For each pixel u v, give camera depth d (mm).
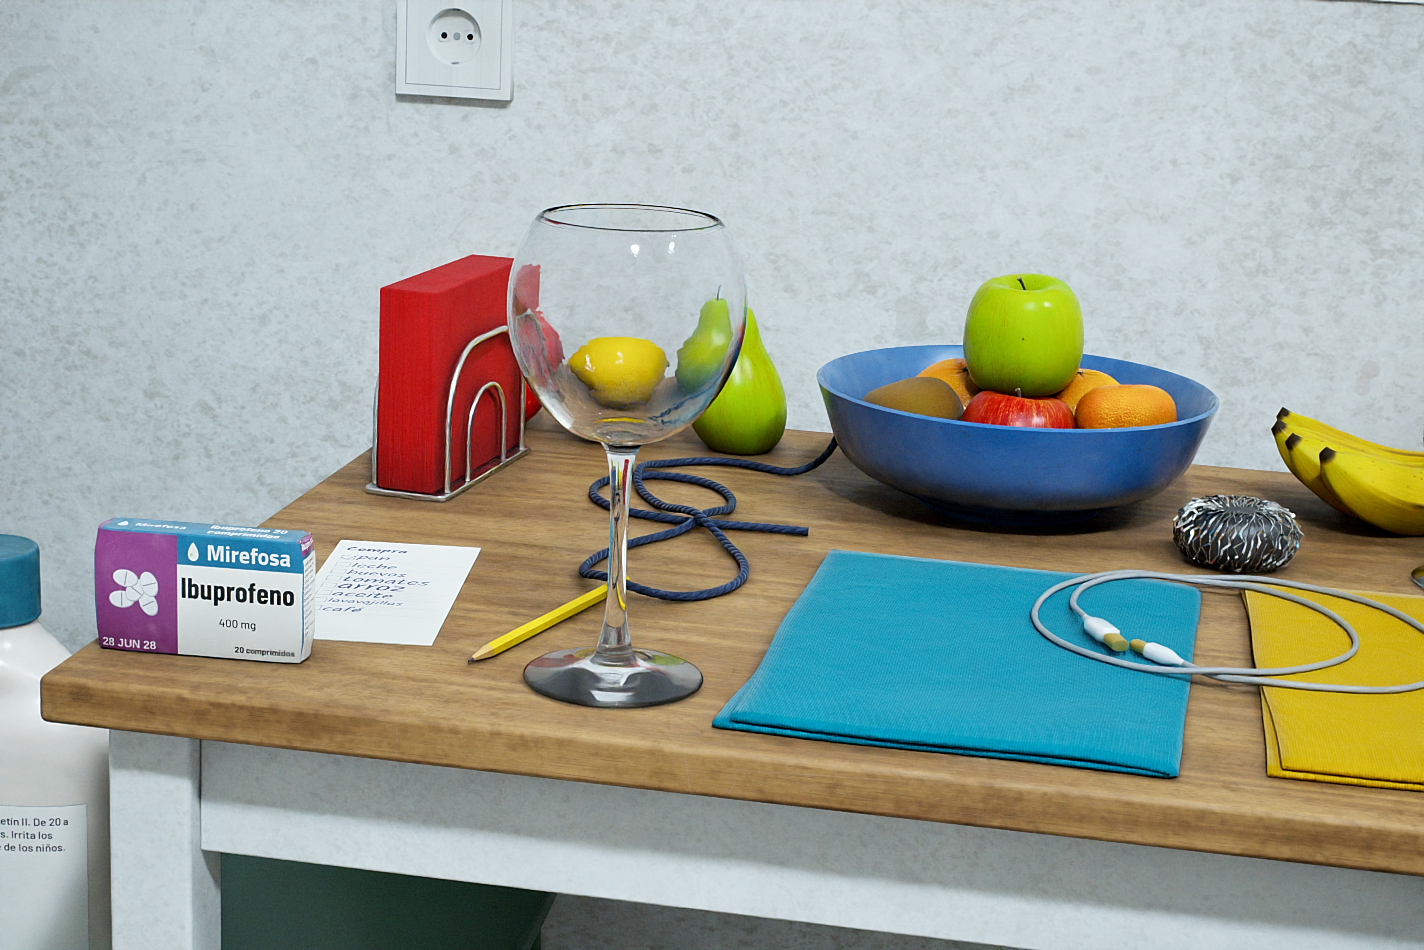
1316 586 1383
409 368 1499
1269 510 1445
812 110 1728
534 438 1686
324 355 1836
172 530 1202
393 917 1620
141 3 1800
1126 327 1722
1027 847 1141
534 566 1389
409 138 1786
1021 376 1523
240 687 1172
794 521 1508
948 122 1712
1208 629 1331
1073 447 1444
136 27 1805
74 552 1912
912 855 1152
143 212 1837
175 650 1212
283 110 1799
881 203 1734
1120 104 1688
